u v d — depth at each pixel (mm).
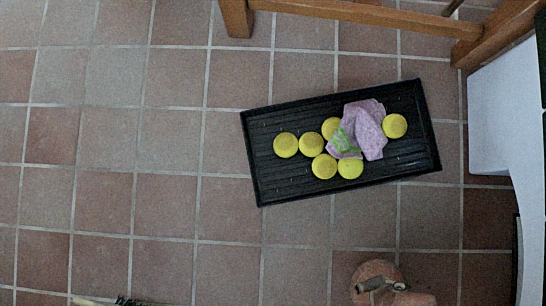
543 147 674
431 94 1079
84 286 1025
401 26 923
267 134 1065
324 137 1027
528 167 773
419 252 1032
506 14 787
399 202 1048
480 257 1028
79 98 1084
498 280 1021
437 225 1039
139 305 1005
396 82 1033
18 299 1020
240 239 1038
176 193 1052
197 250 1036
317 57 1092
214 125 1072
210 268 1030
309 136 1002
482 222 1039
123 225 1043
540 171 731
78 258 1034
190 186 1054
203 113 1078
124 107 1081
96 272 1030
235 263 1031
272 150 1060
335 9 894
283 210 1046
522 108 800
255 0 899
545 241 651
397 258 1032
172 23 1106
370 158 1020
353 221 1042
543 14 670
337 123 1001
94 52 1098
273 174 1055
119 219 1045
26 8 1118
